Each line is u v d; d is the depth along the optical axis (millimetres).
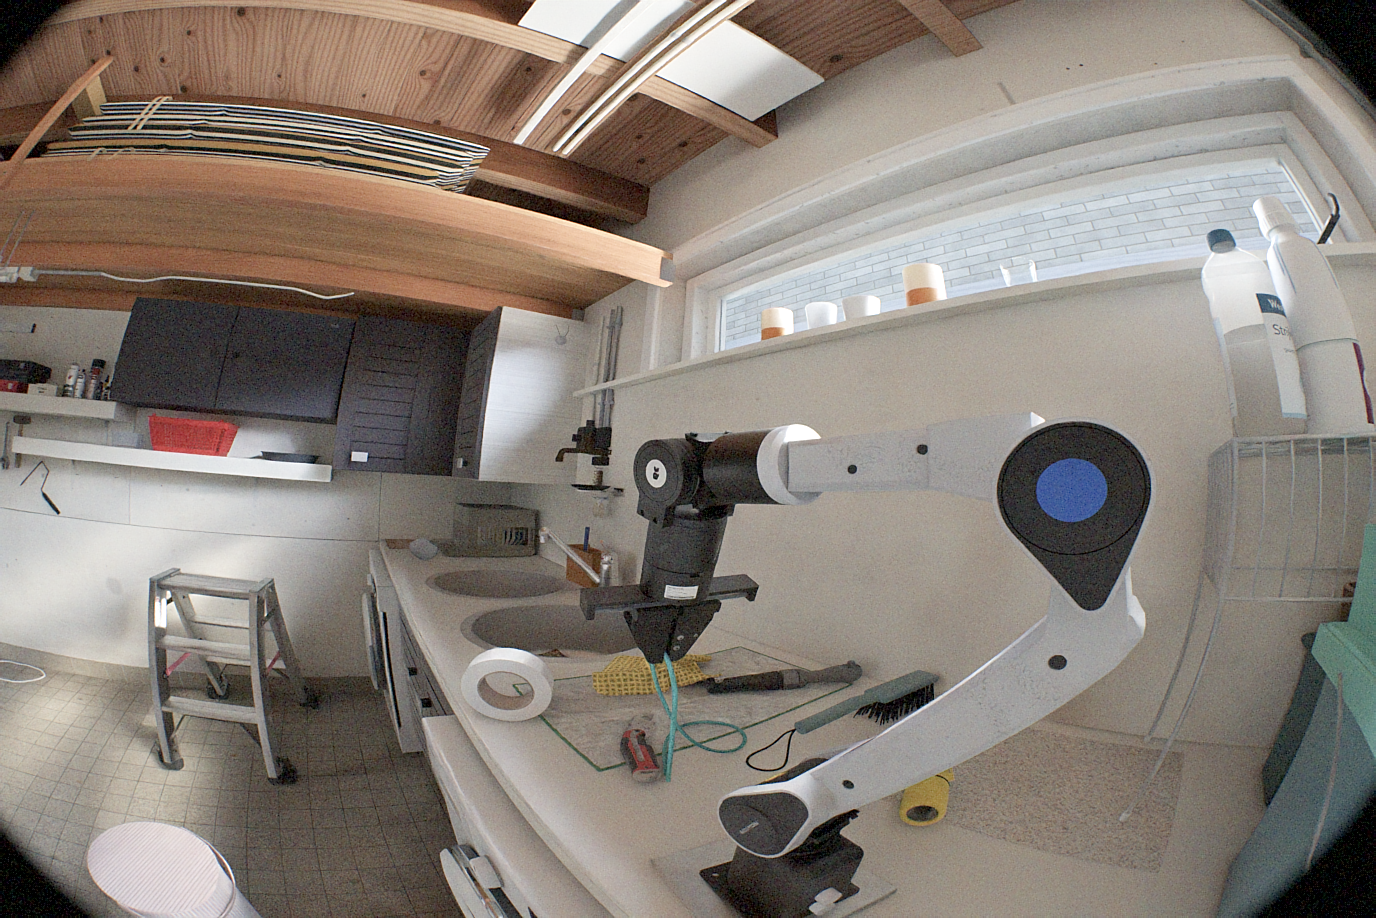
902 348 740
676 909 194
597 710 568
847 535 792
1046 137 517
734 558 1003
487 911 259
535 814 320
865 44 696
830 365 860
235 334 1269
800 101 941
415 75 803
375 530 1829
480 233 988
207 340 1202
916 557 682
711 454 307
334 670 1630
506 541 1771
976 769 365
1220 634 295
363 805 890
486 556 1710
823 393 868
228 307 1241
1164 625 363
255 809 671
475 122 1069
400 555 1544
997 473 154
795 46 745
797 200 932
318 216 930
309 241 1060
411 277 1390
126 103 349
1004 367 597
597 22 591
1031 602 522
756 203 1057
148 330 1044
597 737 490
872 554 746
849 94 813
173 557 1271
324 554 1686
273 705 1326
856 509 785
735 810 217
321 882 483
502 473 1497
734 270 1244
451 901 566
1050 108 453
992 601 569
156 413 1259
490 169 1169
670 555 351
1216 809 126
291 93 734
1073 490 129
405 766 1181
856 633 741
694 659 743
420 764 1218
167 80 439
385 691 1545
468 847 405
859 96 791
